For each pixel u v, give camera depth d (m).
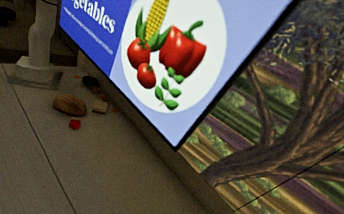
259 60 0.442
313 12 0.360
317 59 0.371
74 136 0.610
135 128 0.829
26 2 1.509
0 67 0.698
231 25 0.237
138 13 0.345
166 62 0.323
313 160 0.410
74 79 0.906
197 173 0.641
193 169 0.650
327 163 0.394
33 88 0.699
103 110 0.780
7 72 0.696
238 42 0.236
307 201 0.434
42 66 0.718
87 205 0.453
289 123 0.427
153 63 0.345
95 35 0.461
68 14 0.535
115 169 0.586
